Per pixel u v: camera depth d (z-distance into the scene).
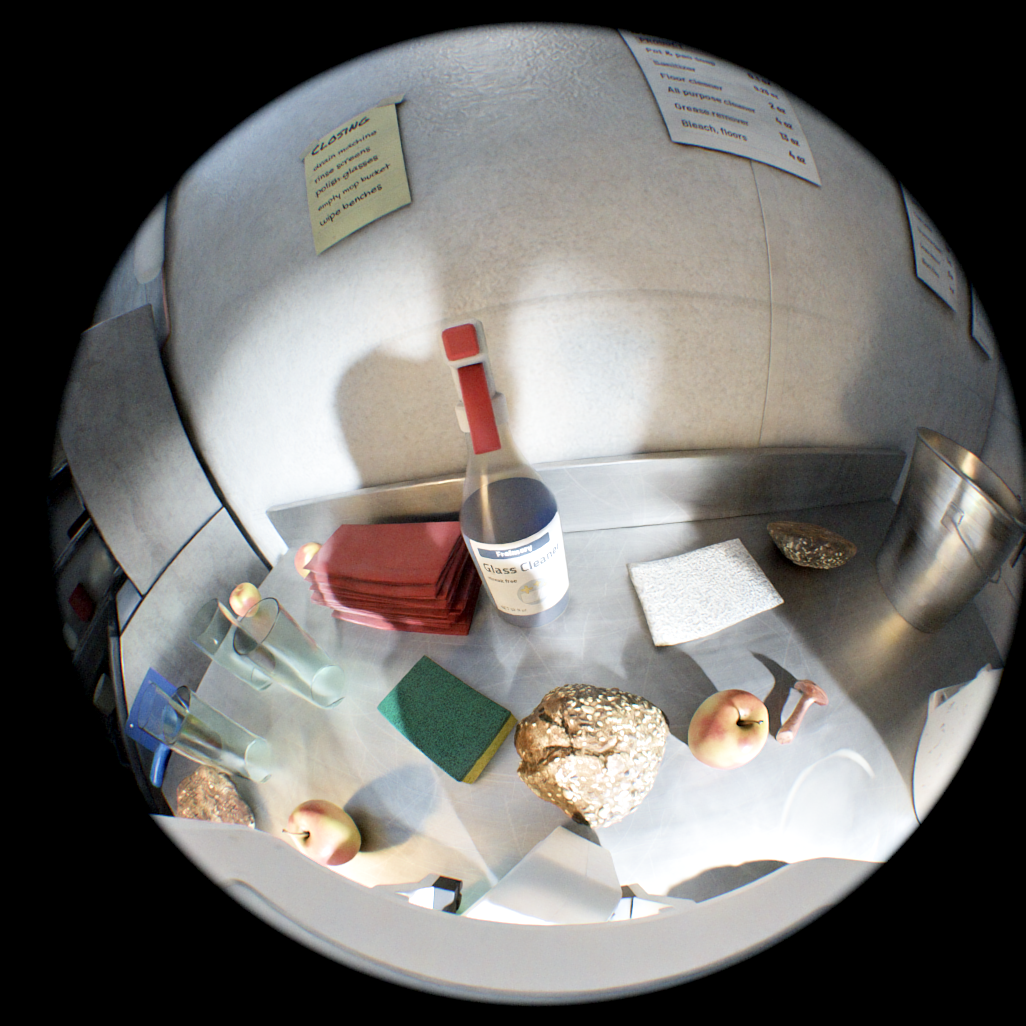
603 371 0.288
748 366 0.257
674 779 0.141
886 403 0.220
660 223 0.179
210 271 0.149
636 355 0.273
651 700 0.199
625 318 0.250
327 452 0.368
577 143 0.126
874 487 0.286
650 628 0.246
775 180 0.098
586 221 0.189
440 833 0.123
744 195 0.129
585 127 0.110
